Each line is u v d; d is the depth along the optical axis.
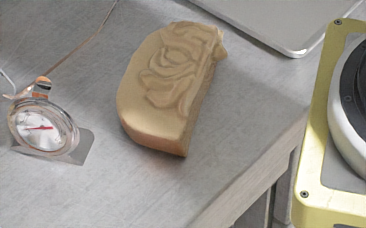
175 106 0.732
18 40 0.833
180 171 0.740
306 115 0.783
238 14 0.847
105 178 0.736
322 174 0.563
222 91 0.793
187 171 0.740
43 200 0.723
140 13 0.854
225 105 0.783
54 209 0.718
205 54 0.743
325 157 0.571
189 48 0.754
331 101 0.572
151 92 0.741
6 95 0.772
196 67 0.738
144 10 0.857
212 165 0.743
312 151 0.575
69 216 0.713
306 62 0.814
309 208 0.552
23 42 0.832
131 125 0.737
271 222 0.951
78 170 0.741
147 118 0.733
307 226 0.566
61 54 0.822
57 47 0.827
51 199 0.723
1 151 0.754
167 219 0.711
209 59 0.773
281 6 0.853
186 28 0.763
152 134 0.730
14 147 0.750
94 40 0.833
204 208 0.719
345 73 0.581
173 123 0.729
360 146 0.547
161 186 0.731
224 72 0.807
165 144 0.735
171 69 0.744
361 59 0.579
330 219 0.555
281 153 0.783
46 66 0.813
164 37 0.773
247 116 0.775
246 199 0.810
